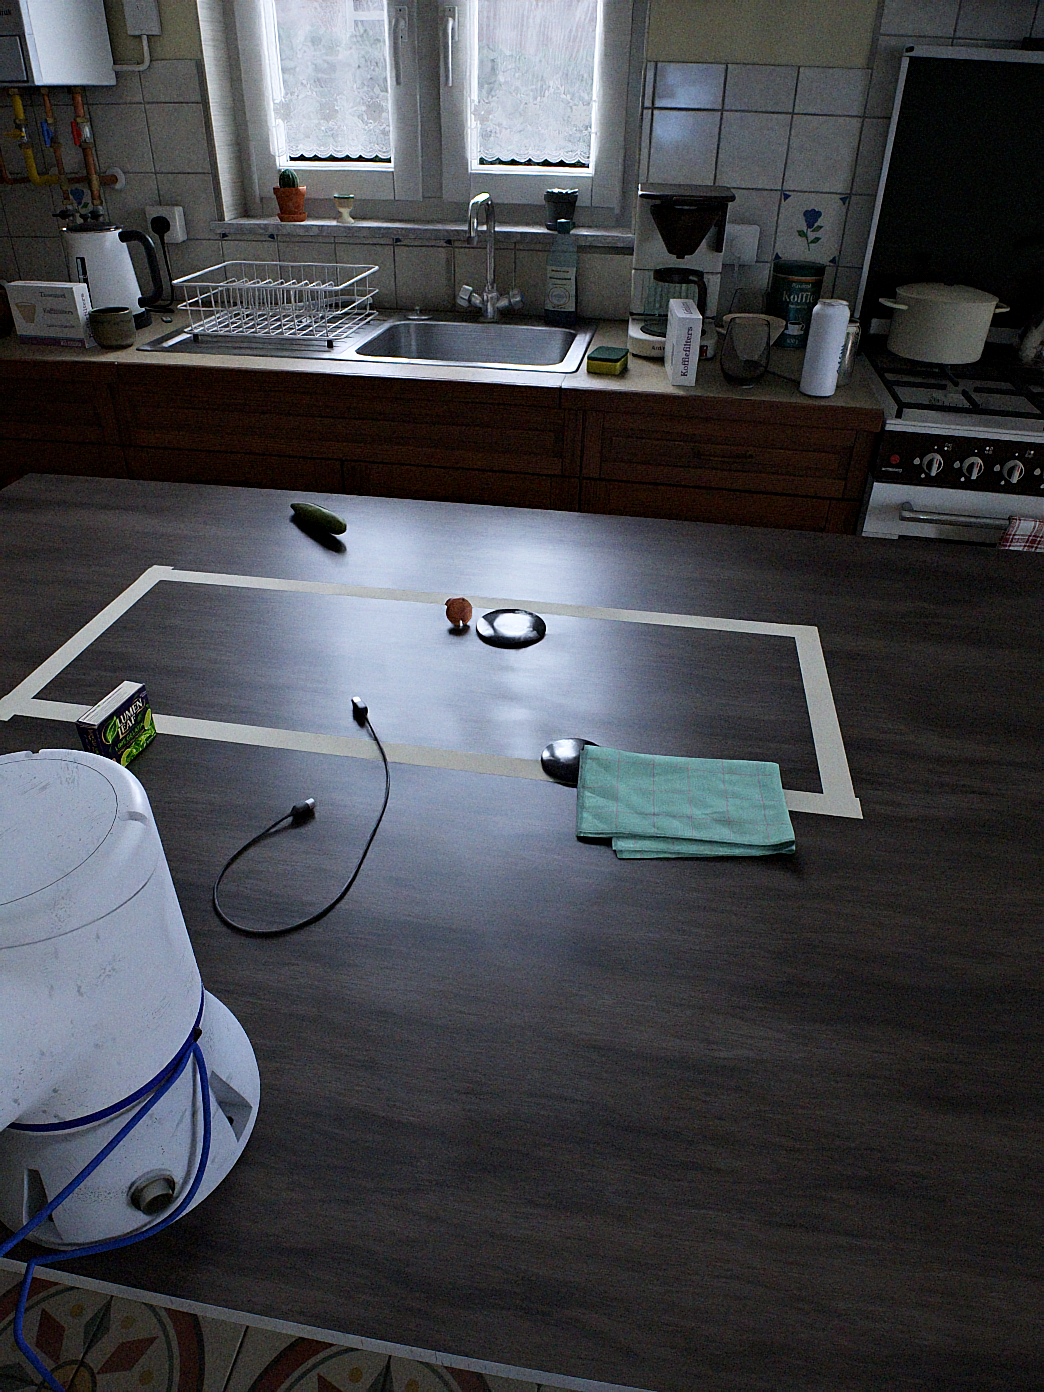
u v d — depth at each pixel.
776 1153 0.638
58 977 0.467
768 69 1.836
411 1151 0.635
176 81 2.027
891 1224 0.596
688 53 1.848
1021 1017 0.735
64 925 0.456
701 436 1.723
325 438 1.853
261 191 2.241
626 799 0.945
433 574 1.387
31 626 1.239
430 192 2.200
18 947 0.445
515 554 1.451
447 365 1.790
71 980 0.474
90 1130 0.536
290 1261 0.571
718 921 0.819
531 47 1.964
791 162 1.924
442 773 0.989
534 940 0.798
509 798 0.957
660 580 1.384
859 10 1.756
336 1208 0.601
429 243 2.142
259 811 0.932
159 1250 0.574
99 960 0.482
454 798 0.955
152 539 1.480
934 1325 0.543
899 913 0.830
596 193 2.123
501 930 0.807
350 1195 0.608
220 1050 0.624
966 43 1.751
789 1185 0.618
